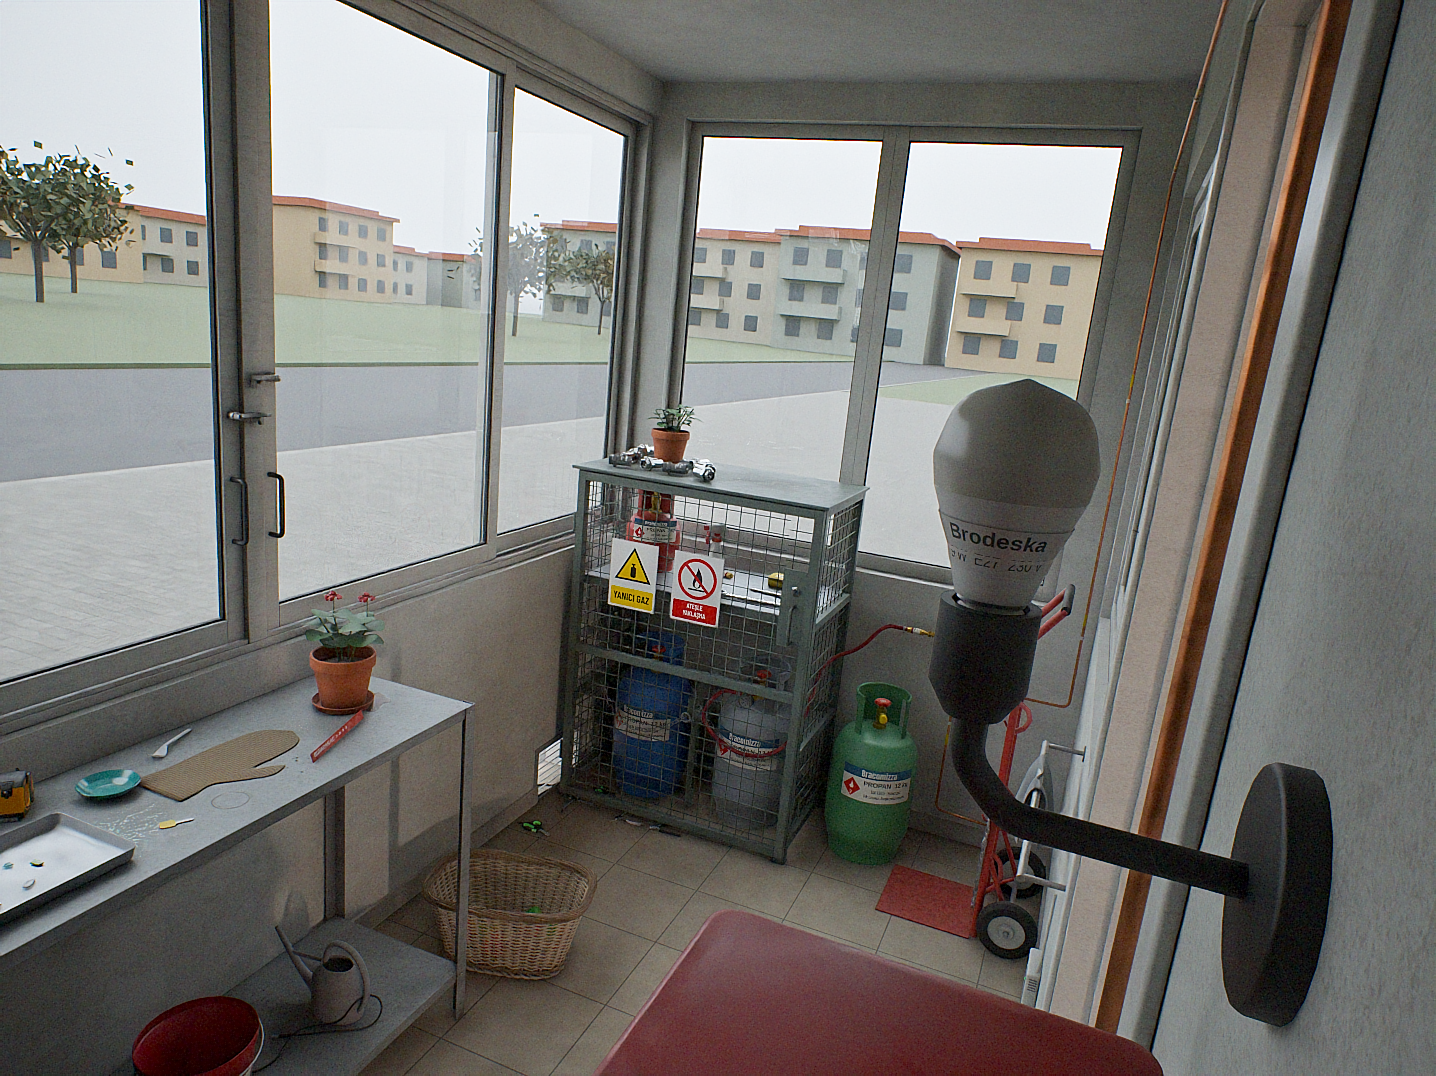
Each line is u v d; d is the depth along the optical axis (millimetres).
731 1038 322
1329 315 463
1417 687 259
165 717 1978
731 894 3060
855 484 3495
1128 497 2984
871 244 3314
